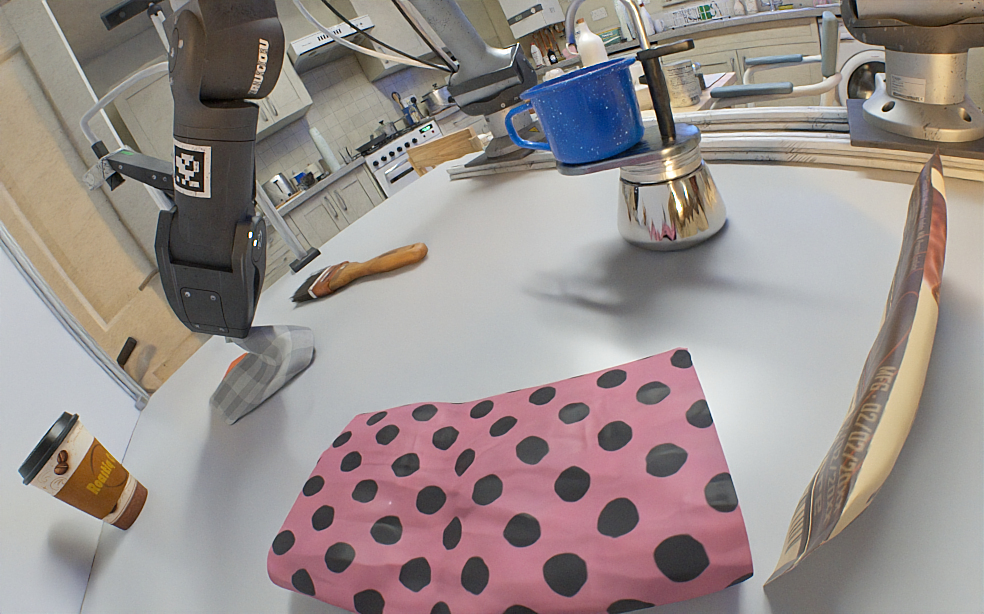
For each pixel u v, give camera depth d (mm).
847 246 147
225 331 270
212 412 297
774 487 90
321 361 279
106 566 158
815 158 214
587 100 168
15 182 400
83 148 515
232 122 183
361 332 289
